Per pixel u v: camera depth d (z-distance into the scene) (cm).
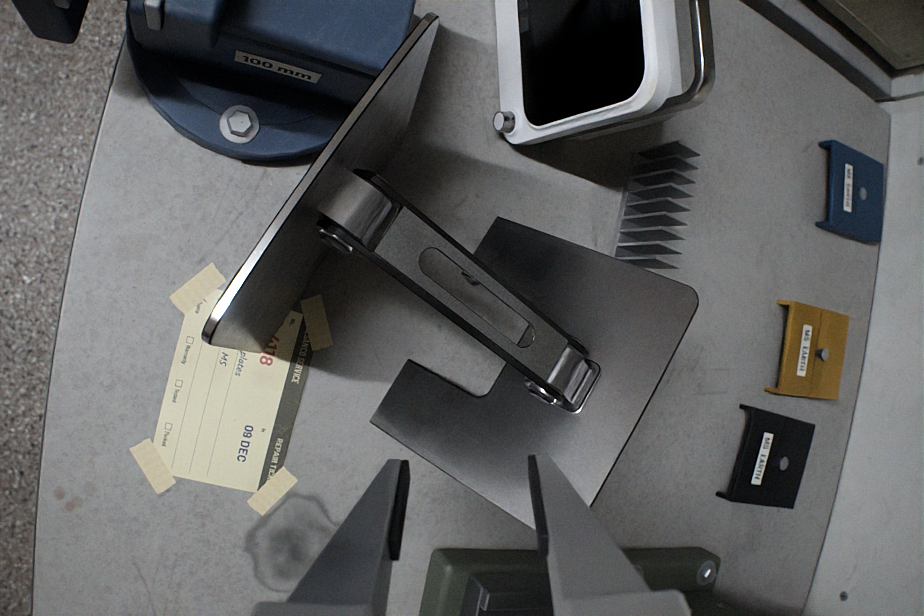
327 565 11.7
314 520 34.8
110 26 101.8
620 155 41.5
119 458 30.1
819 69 50.6
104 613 30.1
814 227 51.2
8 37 94.1
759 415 47.1
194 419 31.5
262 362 32.8
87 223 28.6
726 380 47.5
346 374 34.9
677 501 46.4
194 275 31.1
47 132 99.3
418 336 36.5
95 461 29.6
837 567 54.1
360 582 11.2
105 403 29.7
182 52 25.8
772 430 48.0
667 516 46.1
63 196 101.7
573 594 10.5
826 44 51.1
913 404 50.4
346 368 34.9
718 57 44.9
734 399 48.1
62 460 28.9
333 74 26.2
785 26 50.5
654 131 42.6
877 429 53.5
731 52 45.5
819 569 55.9
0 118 95.3
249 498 33.2
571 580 10.9
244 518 33.1
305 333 33.7
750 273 47.8
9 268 98.6
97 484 29.7
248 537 33.3
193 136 29.1
